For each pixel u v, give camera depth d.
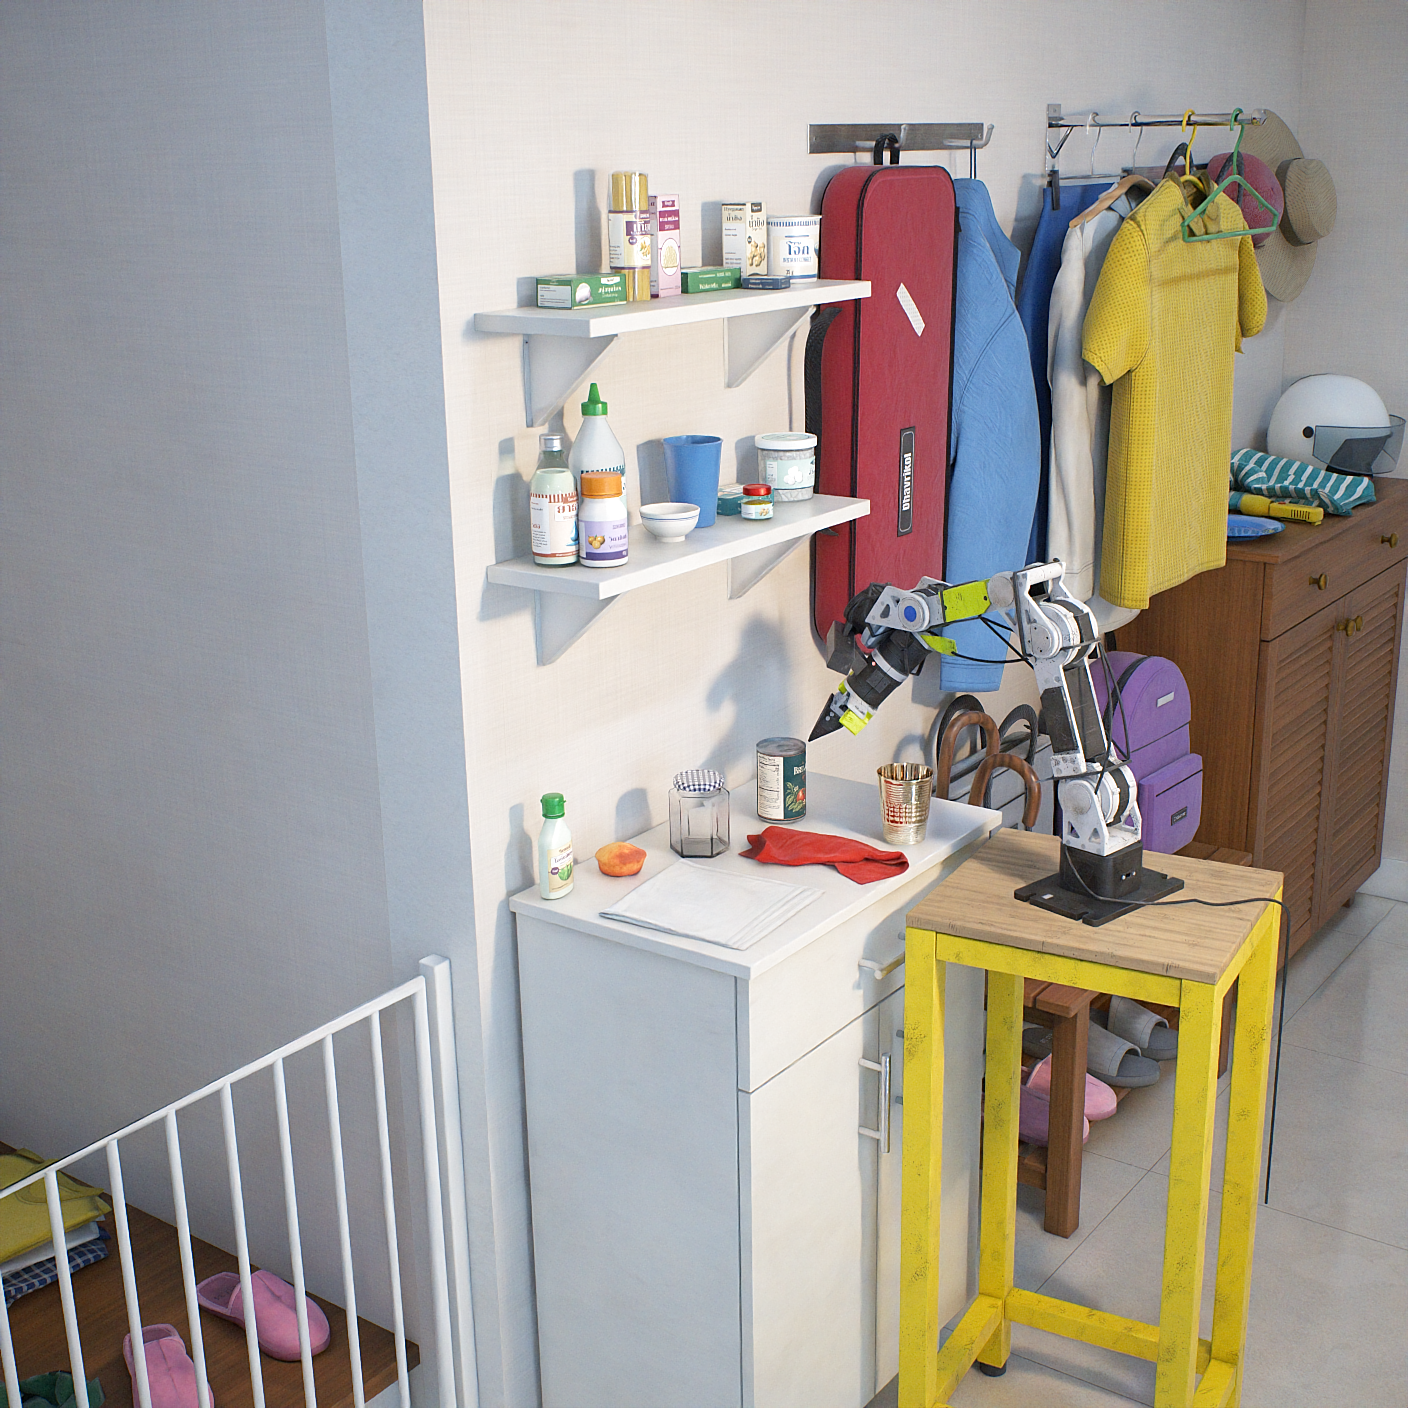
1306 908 3.949
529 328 2.070
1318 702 3.812
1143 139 3.477
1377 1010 3.864
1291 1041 3.742
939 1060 2.326
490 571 2.195
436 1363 2.548
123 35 2.264
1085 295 3.017
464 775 2.229
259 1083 2.629
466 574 2.172
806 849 2.409
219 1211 2.769
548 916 2.266
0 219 2.495
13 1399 1.895
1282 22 3.950
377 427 2.172
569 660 2.349
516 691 2.276
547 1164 2.396
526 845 2.337
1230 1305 2.525
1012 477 2.962
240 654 2.420
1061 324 2.993
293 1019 2.545
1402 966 4.064
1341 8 4.002
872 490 2.710
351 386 2.180
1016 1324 2.870
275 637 2.370
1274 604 3.470
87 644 2.613
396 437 2.157
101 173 2.350
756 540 2.341
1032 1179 3.112
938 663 3.142
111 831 2.690
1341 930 4.253
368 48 2.037
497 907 2.311
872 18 2.677
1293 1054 3.689
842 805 2.592
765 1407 2.308
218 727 2.484
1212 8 3.642
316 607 2.311
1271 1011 2.417
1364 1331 2.831
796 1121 2.258
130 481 2.467
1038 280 3.050
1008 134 3.054
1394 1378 2.722
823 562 2.739
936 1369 2.471
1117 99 3.362
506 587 2.232
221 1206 2.763
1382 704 4.178
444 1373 2.454
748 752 2.713
